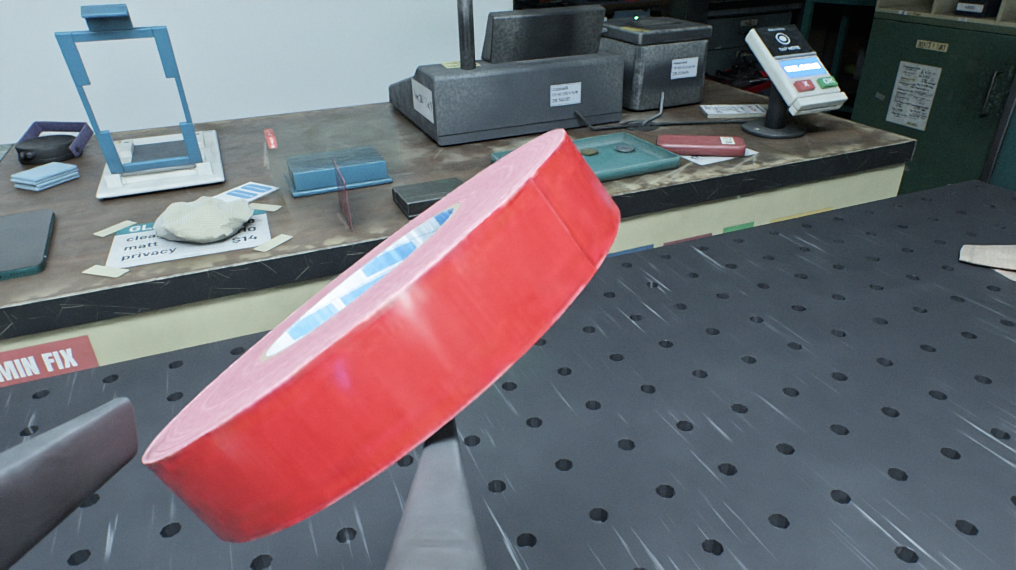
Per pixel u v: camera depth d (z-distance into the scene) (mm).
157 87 1228
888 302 666
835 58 4148
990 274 713
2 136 1167
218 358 602
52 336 609
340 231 705
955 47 2089
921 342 604
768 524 427
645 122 1038
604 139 945
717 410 526
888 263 740
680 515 435
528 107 981
